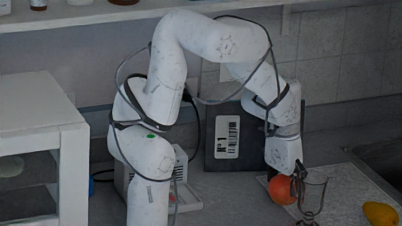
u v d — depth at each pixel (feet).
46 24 8.524
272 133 8.784
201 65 9.980
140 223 8.189
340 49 10.435
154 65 7.892
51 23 8.535
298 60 10.320
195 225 8.976
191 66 9.976
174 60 7.862
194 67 9.991
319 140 10.456
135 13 8.750
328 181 9.685
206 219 9.067
